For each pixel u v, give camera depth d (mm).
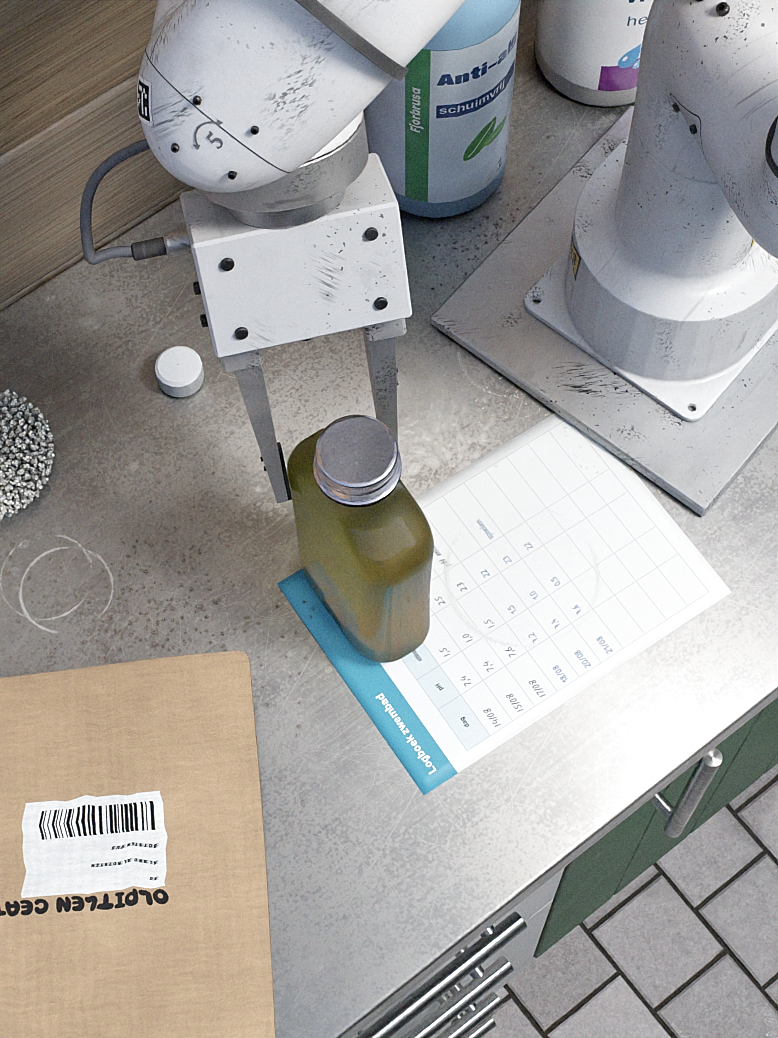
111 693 952
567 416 1031
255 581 999
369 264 783
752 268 979
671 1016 1752
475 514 1014
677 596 992
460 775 951
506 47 974
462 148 1031
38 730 953
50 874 926
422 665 977
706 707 965
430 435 1036
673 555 1002
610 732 960
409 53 643
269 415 845
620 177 1006
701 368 1018
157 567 1003
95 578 1001
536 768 952
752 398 1031
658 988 1763
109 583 999
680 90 822
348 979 907
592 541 1006
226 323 787
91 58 960
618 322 992
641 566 1000
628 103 1128
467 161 1045
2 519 1017
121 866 927
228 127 661
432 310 1071
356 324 802
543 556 1003
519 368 1041
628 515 1013
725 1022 1749
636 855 1512
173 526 1014
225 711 943
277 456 864
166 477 1027
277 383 1051
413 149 1032
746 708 964
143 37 975
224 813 933
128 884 923
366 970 908
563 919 1522
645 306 971
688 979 1769
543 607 990
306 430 1038
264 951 909
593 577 997
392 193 773
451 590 995
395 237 777
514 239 1079
